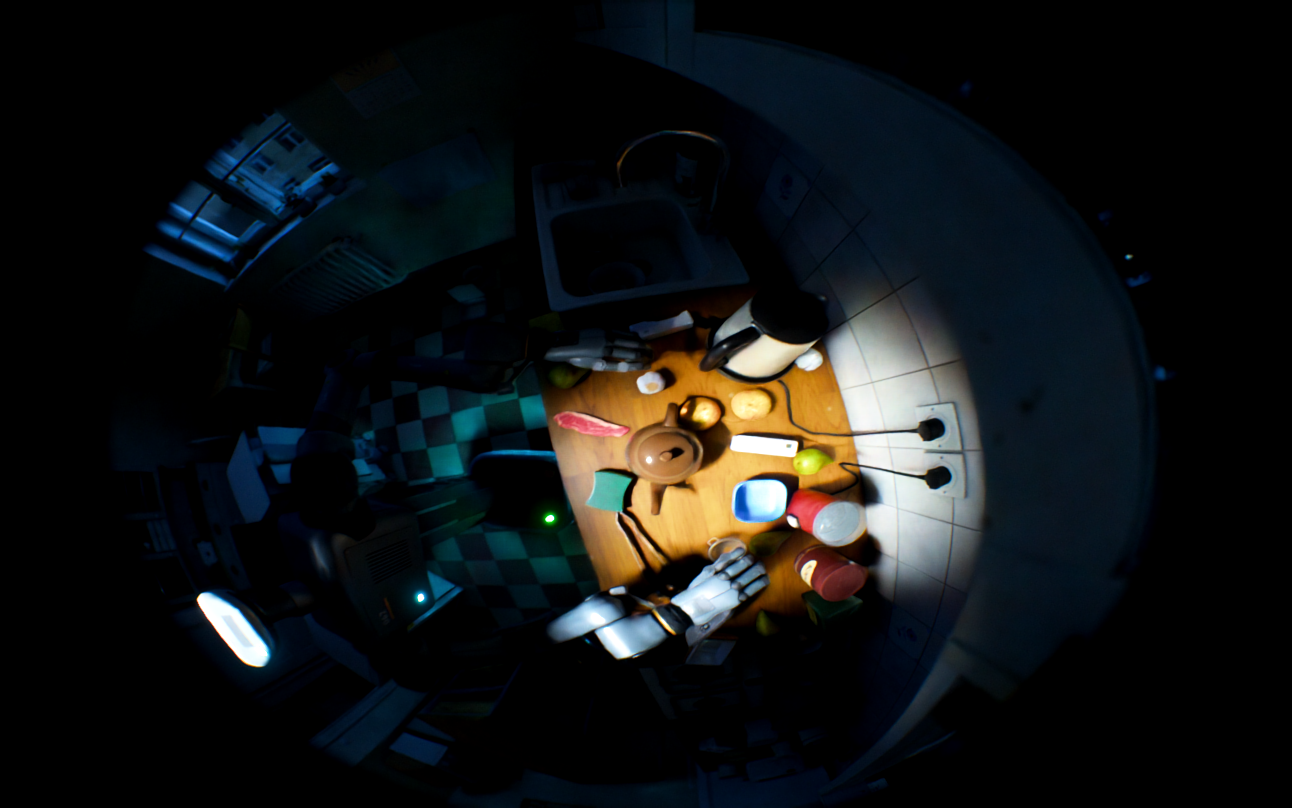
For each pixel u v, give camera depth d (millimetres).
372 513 395
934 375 343
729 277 638
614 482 582
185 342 711
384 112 325
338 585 265
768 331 405
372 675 596
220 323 912
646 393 623
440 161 729
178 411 742
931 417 360
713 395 618
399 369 455
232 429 1182
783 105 59
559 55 291
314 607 222
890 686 332
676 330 618
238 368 1009
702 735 483
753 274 640
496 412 1548
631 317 638
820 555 522
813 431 604
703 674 573
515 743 439
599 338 460
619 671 1379
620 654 321
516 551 1478
